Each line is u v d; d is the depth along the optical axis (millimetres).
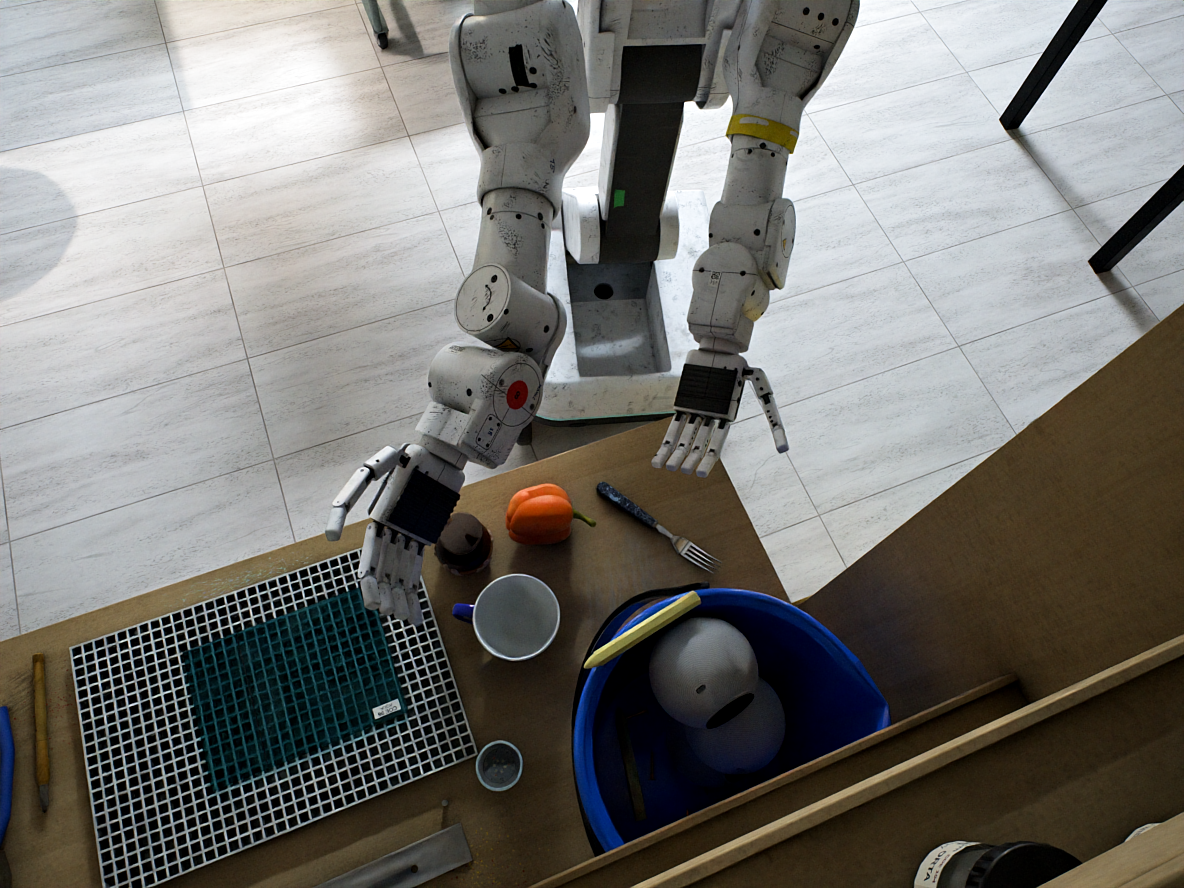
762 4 977
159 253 2230
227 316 2161
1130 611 489
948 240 2409
